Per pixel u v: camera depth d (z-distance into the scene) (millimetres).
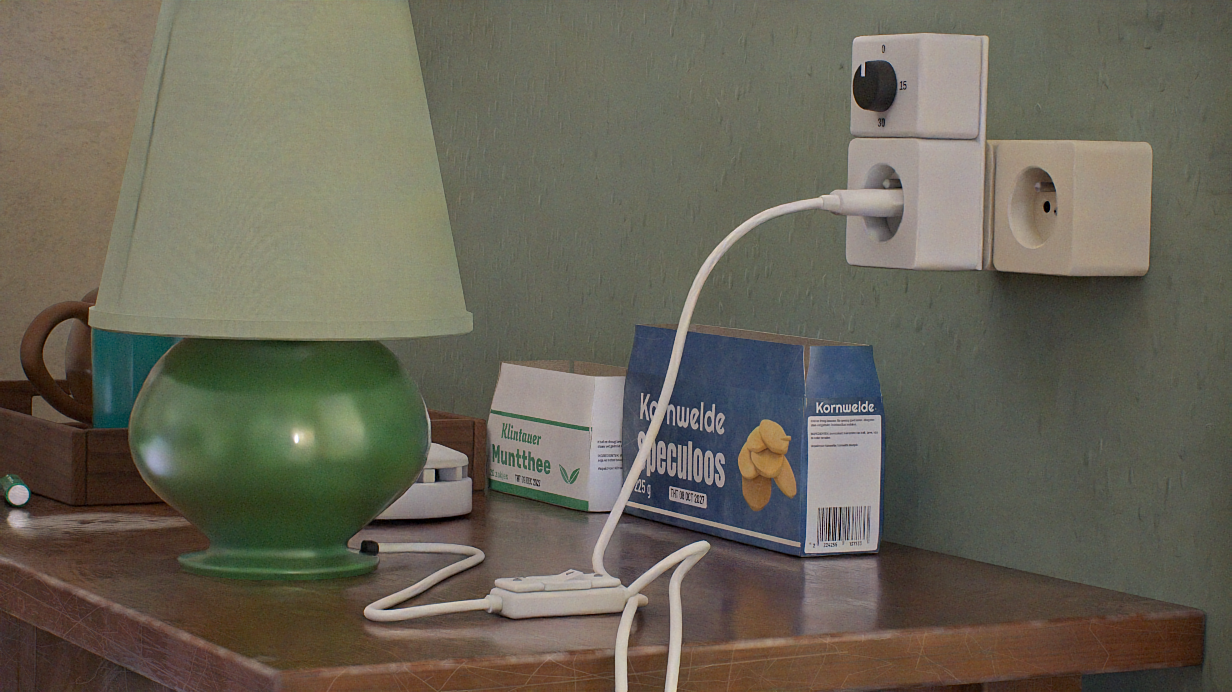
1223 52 1434
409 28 1501
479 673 1263
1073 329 1538
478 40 2137
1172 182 1468
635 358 1774
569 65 2017
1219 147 1437
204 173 1445
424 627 1341
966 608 1433
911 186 1504
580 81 2003
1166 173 1472
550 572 1528
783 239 1782
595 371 1903
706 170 1860
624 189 1952
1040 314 1562
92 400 1856
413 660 1253
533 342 2068
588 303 1997
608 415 1790
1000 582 1525
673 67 1894
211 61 1453
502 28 2104
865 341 1706
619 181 1958
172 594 1426
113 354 1831
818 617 1395
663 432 1738
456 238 2173
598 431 1787
